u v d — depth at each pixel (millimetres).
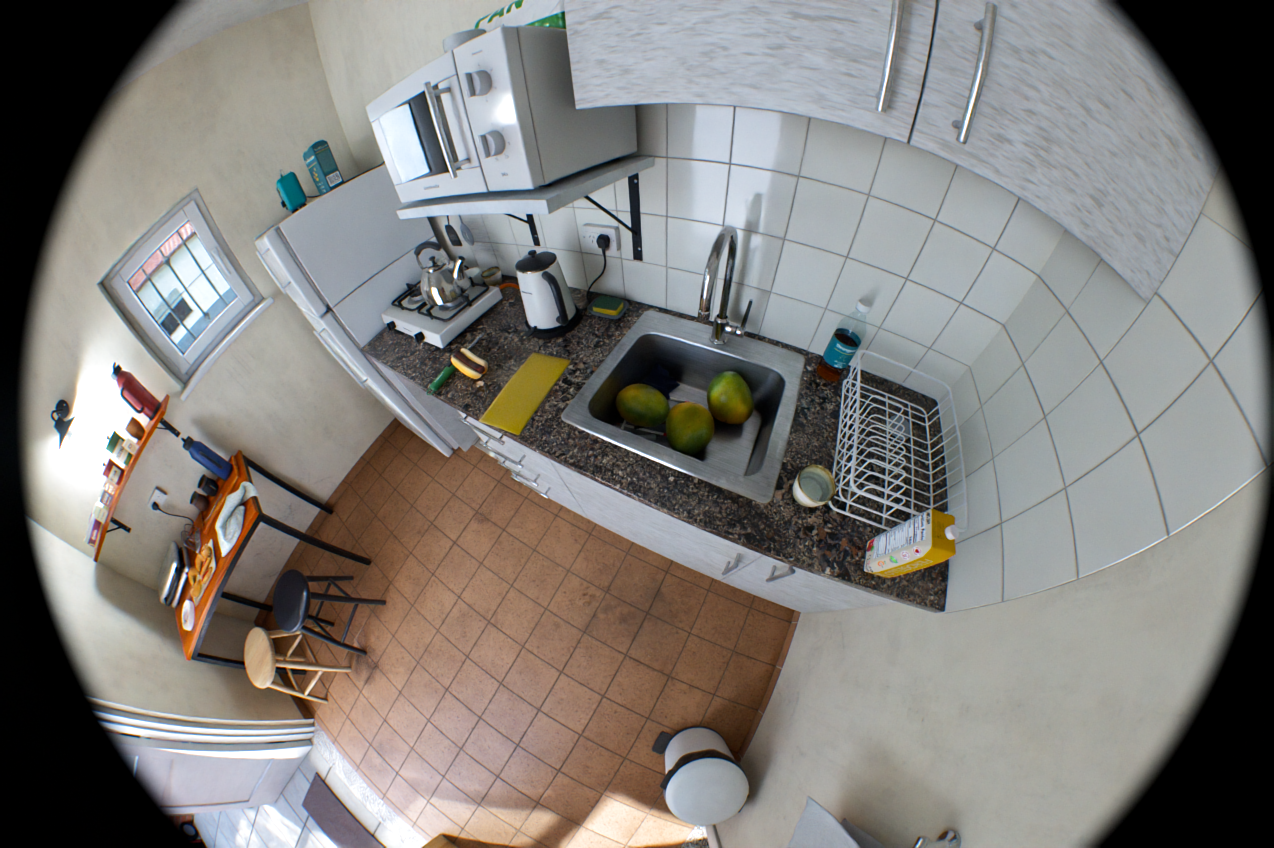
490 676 1006
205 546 498
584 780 755
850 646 654
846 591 639
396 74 534
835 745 443
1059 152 98
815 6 140
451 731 830
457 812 578
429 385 809
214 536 568
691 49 233
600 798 706
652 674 1032
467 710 901
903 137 213
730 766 583
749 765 686
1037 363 347
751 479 610
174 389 469
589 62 279
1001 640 244
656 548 1158
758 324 849
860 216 509
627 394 828
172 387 457
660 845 558
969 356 571
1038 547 253
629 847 553
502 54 236
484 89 275
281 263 575
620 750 841
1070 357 260
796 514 562
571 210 815
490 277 1062
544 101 330
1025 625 214
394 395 1188
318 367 1200
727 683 993
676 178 629
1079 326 238
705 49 228
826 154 450
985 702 201
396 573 1250
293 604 726
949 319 549
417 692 915
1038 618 197
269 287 820
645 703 961
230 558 544
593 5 206
